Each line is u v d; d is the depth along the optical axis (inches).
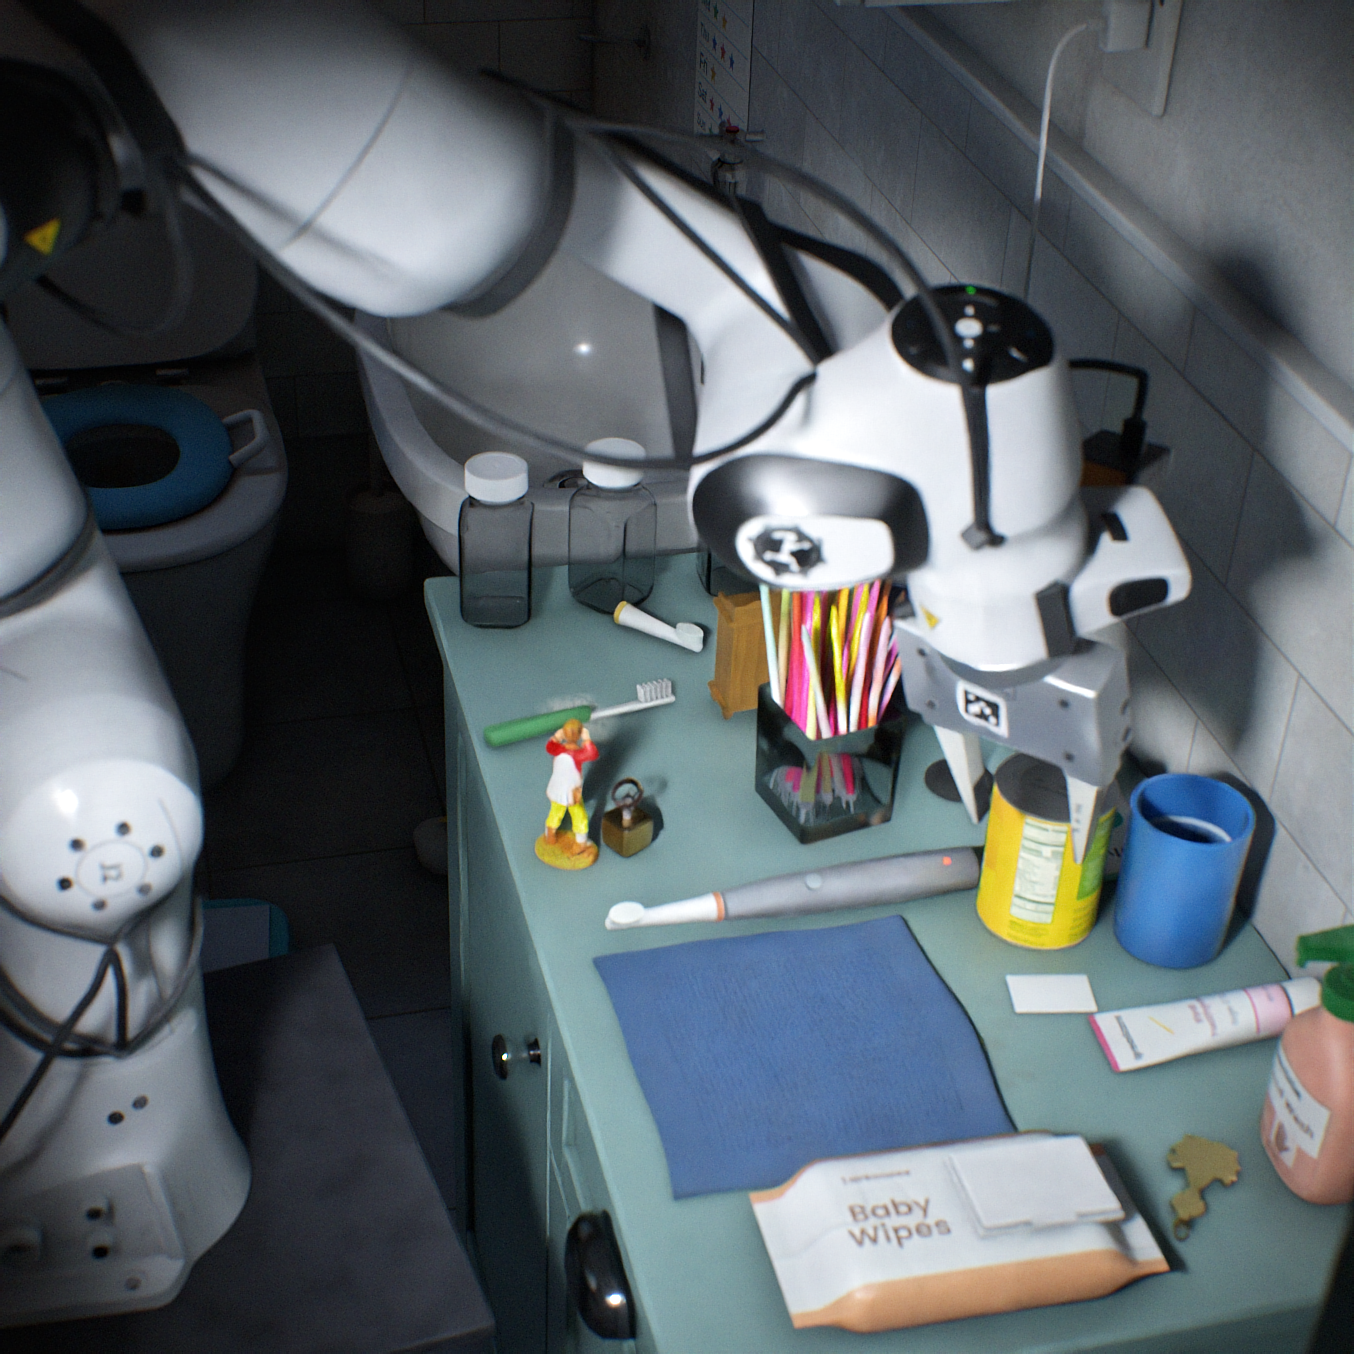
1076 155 61.80
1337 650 50.13
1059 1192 44.80
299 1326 47.48
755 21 88.56
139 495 99.66
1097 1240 44.24
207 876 105.57
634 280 41.05
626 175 36.99
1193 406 55.65
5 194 32.00
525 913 54.60
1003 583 39.78
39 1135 46.35
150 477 111.96
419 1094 94.04
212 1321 47.50
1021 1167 45.39
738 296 41.24
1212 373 54.49
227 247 109.21
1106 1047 51.10
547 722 60.51
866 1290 43.06
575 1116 55.04
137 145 33.03
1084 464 44.51
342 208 34.35
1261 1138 48.76
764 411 38.79
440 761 114.08
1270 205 52.60
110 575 43.44
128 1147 46.71
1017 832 52.53
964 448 37.42
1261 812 54.44
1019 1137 46.77
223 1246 49.24
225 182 34.22
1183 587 41.30
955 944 54.12
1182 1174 48.02
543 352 89.36
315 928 102.74
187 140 33.74
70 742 39.41
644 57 105.97
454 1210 88.71
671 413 41.56
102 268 108.11
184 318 110.23
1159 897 52.47
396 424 74.90
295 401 124.89
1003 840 53.03
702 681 63.31
